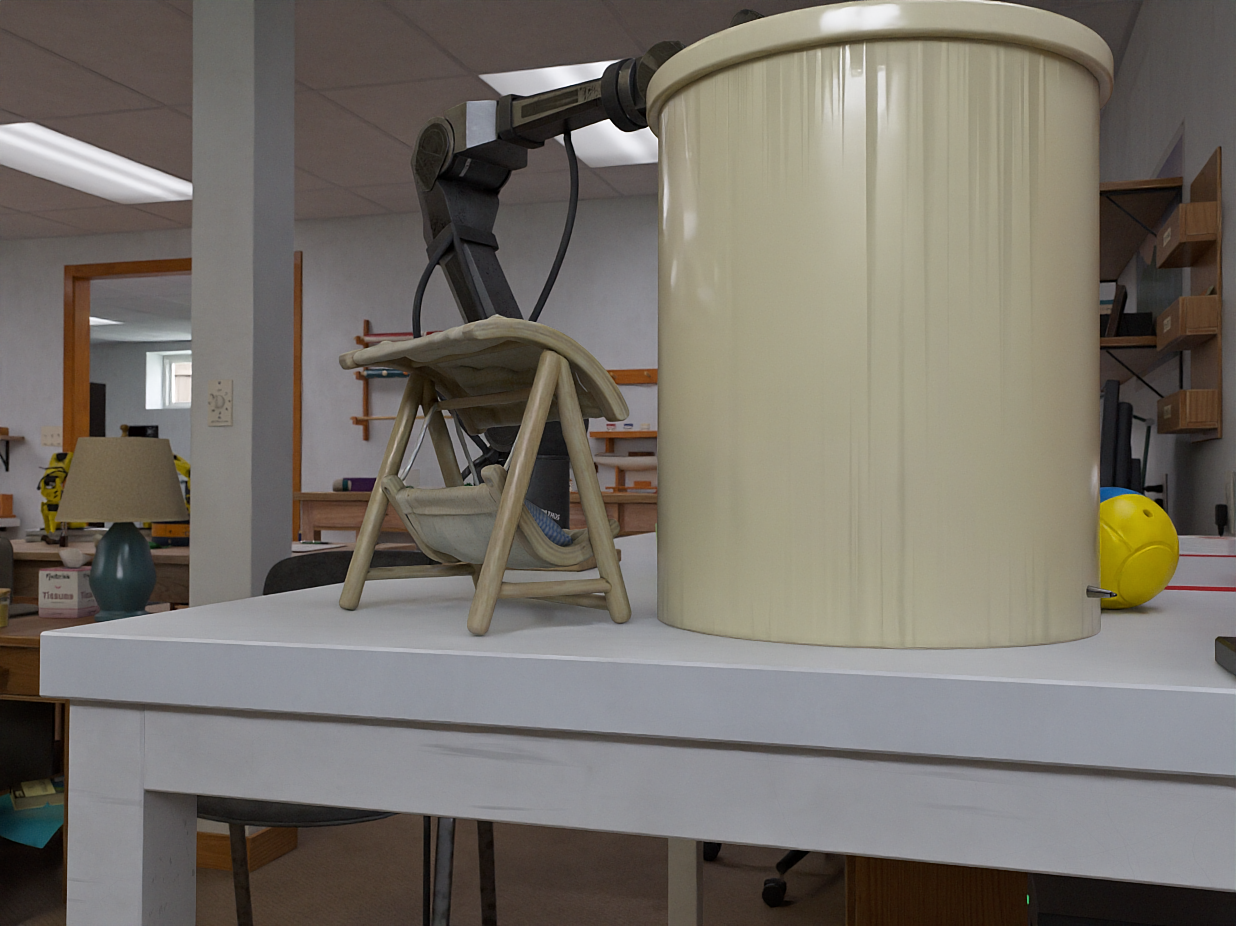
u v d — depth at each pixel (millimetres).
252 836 2847
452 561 728
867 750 486
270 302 2941
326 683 558
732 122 590
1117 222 3025
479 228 1156
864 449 554
